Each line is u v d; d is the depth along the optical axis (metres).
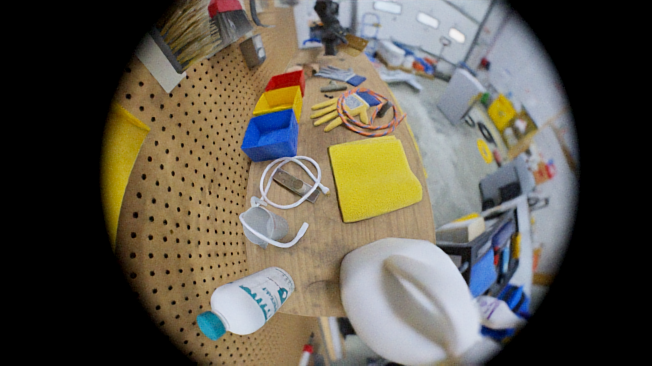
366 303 0.089
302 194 0.304
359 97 0.433
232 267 0.188
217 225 0.189
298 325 0.344
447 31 1.240
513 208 0.263
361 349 0.493
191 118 0.122
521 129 0.931
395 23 1.549
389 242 0.199
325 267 0.255
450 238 0.659
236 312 0.059
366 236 0.283
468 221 0.624
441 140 1.457
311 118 0.409
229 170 0.259
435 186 1.220
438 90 2.005
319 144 0.371
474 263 0.231
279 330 0.205
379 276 0.115
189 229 0.109
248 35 0.194
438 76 2.385
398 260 0.107
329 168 0.344
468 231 0.505
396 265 0.101
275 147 0.301
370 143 0.356
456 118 1.464
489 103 2.019
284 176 0.320
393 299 0.080
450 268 0.086
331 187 0.326
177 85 0.064
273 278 0.180
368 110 0.426
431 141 1.440
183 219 0.101
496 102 1.513
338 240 0.280
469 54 1.529
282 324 0.244
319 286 0.234
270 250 0.263
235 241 0.235
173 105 0.071
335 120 0.388
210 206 0.180
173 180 0.091
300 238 0.279
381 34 1.933
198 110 0.136
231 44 0.150
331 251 0.270
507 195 0.648
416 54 2.184
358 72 0.538
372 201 0.286
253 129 0.340
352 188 0.304
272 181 0.330
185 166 0.121
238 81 0.245
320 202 0.312
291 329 0.272
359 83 0.479
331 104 0.425
